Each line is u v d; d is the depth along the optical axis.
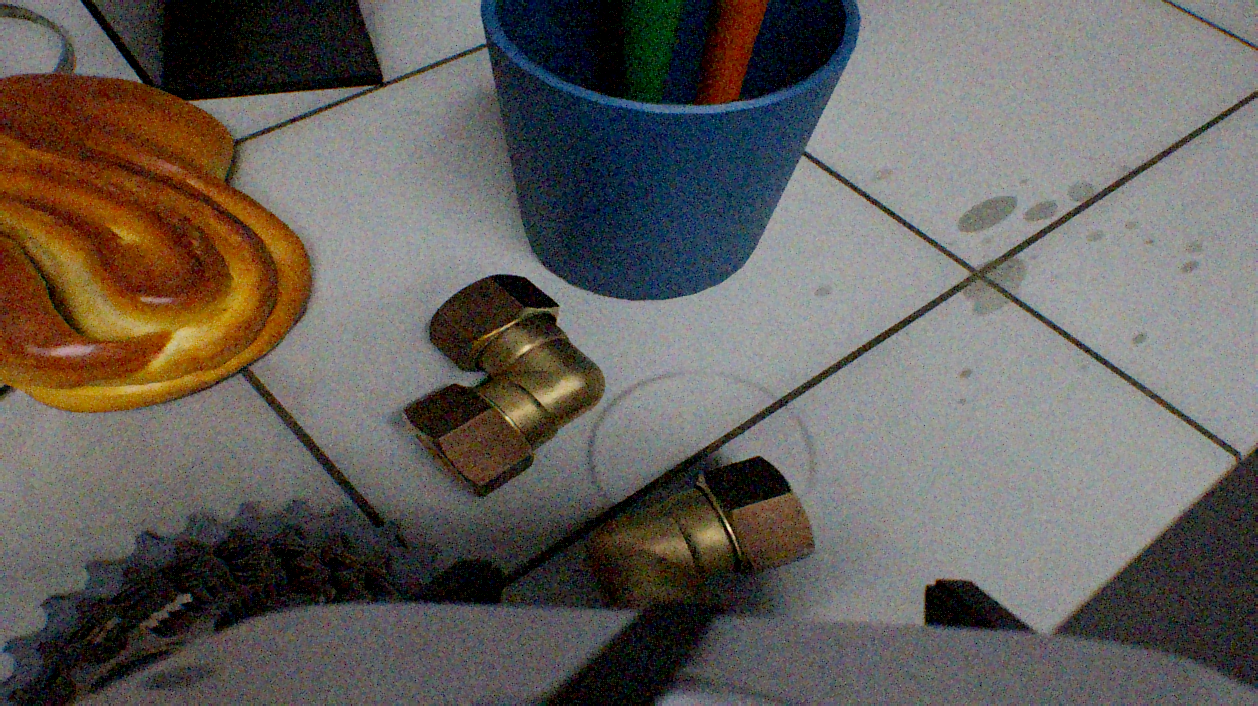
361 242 0.256
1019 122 0.302
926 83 0.310
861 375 0.241
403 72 0.297
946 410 0.237
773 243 0.265
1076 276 0.265
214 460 0.216
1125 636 1.001
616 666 0.060
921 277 0.262
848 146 0.290
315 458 0.218
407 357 0.236
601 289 0.244
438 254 0.255
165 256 0.207
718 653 0.070
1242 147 0.302
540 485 0.218
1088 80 0.316
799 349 0.245
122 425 0.220
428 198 0.267
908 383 0.241
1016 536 0.218
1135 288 0.264
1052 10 0.338
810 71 0.203
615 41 0.194
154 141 0.228
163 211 0.211
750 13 0.174
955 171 0.287
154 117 0.234
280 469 0.216
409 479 0.217
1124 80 0.318
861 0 0.334
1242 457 0.236
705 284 0.246
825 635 0.076
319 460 0.218
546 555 0.208
